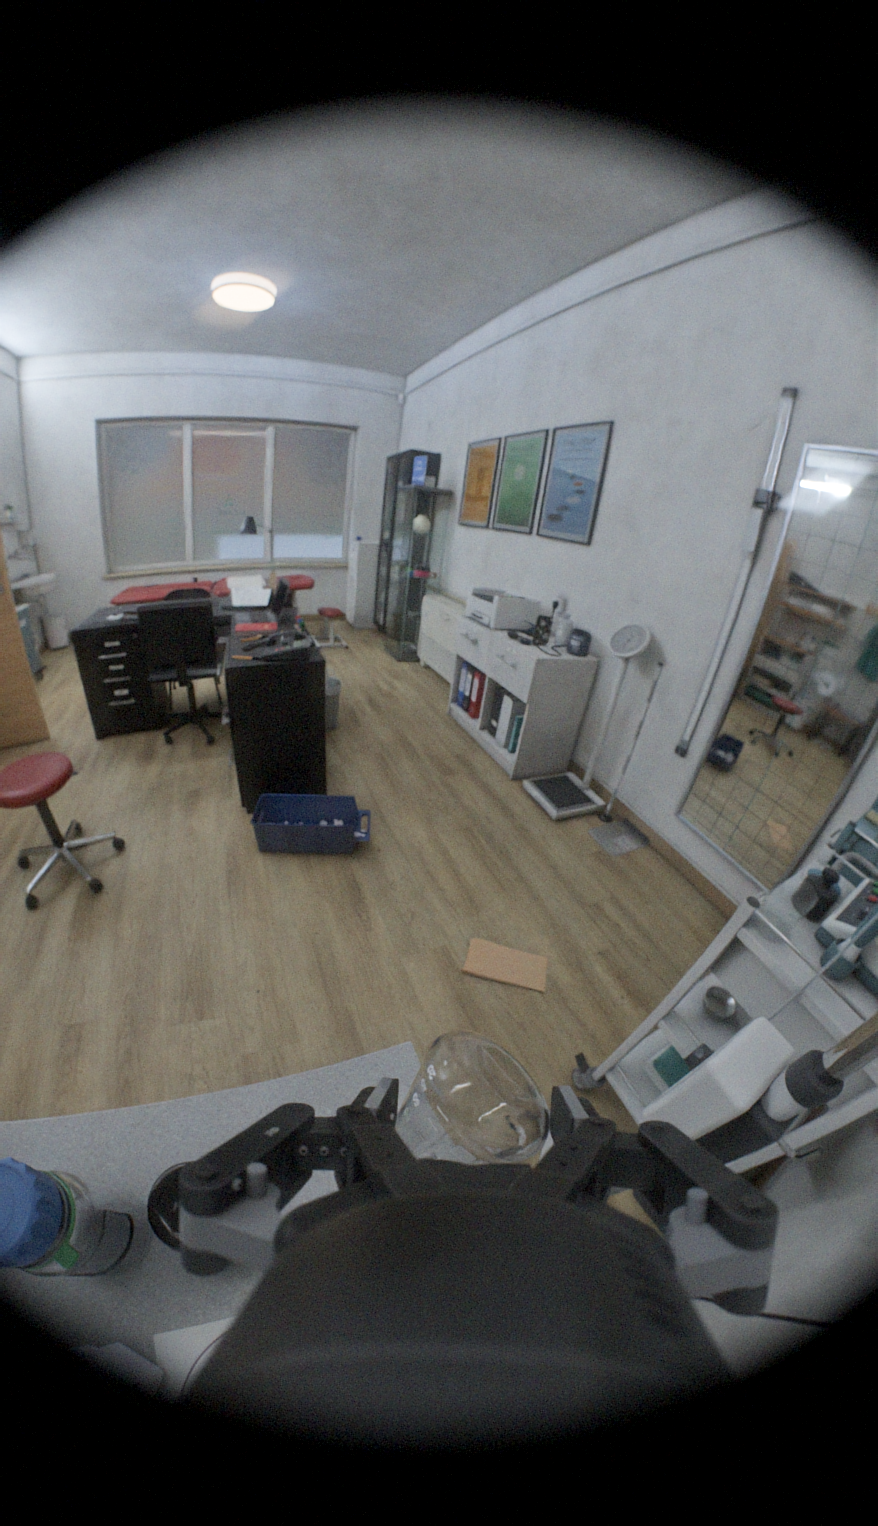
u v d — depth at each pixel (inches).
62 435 113.91
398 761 99.57
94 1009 40.85
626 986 54.56
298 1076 12.50
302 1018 46.50
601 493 79.50
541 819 86.84
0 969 40.73
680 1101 12.97
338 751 100.28
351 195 46.77
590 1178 3.38
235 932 55.30
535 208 47.00
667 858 78.85
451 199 47.28
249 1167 3.03
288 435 158.53
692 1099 12.45
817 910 24.05
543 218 49.40
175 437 139.58
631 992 53.71
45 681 119.13
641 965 57.77
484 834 80.84
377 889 66.24
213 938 53.73
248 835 72.41
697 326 48.23
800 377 38.10
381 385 154.20
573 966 57.23
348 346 123.97
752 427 47.35
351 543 186.08
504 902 66.84
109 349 102.97
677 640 70.94
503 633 97.20
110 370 108.75
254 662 64.59
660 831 80.58
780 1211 22.03
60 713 101.18
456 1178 3.28
